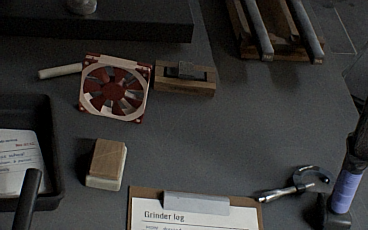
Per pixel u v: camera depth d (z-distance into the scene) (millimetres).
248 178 1456
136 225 1326
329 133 1586
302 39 1755
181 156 1474
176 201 1369
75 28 1657
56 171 1360
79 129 1487
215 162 1475
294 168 1494
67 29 1656
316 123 1604
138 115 1511
